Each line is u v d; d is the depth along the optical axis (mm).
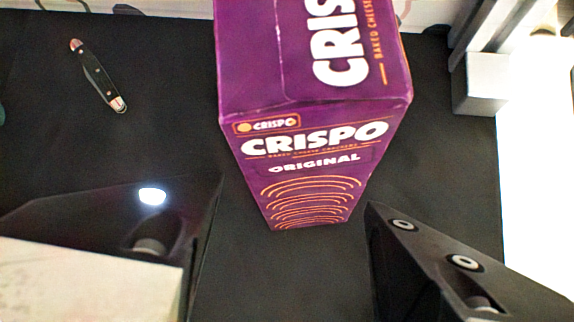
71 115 366
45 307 51
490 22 300
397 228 107
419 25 372
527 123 1179
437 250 97
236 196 339
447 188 337
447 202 333
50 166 352
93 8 393
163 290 57
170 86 372
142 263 60
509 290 82
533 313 74
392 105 131
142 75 376
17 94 374
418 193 336
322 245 325
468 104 337
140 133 359
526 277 91
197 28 390
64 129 362
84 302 53
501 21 298
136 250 66
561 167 1136
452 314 70
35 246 59
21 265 55
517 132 1171
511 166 1141
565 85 1213
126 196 89
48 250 58
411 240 100
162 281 58
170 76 375
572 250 1067
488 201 332
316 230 329
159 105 367
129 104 368
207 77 374
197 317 311
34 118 366
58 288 54
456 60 351
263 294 315
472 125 353
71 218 73
